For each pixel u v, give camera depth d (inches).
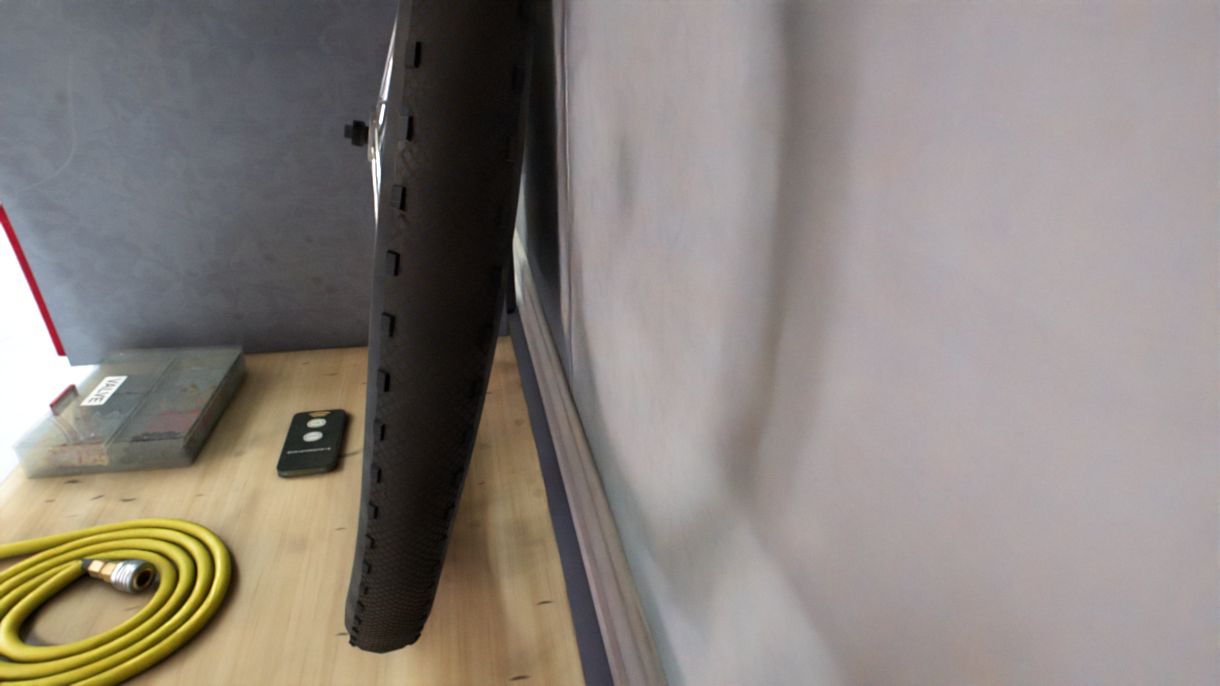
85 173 32.90
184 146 33.16
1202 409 5.88
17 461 41.27
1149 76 6.09
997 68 7.63
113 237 34.30
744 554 16.02
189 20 31.09
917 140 8.96
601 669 29.65
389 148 9.08
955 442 8.76
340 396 34.74
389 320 9.44
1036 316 7.39
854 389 10.85
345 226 36.16
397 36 8.87
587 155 29.61
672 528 21.80
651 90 19.86
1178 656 6.32
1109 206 6.50
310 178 34.82
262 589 24.13
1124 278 6.42
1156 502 6.33
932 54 8.59
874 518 10.67
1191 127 5.80
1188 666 6.25
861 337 10.53
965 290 8.35
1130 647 6.74
